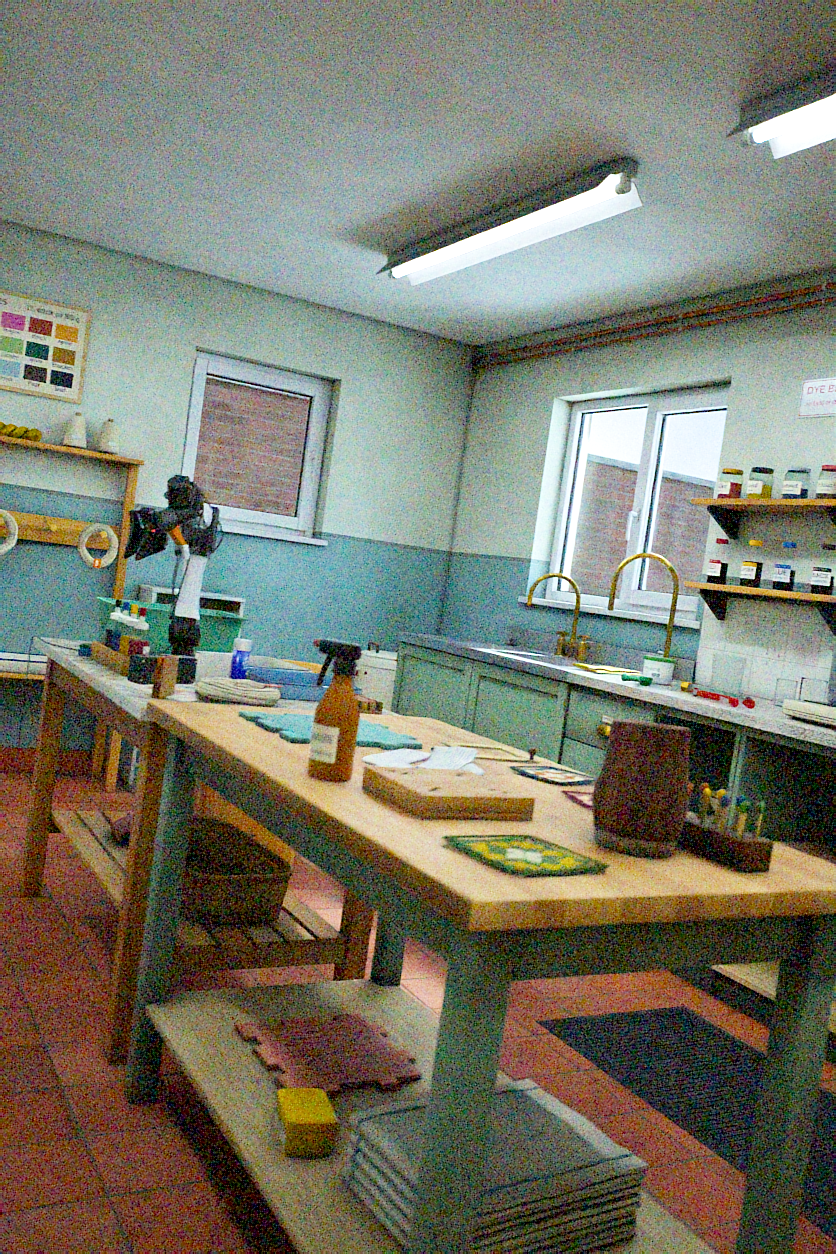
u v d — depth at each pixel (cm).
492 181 357.4
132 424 520.2
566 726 405.0
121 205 438.2
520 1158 161.6
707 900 131.7
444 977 323.7
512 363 575.4
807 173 317.4
